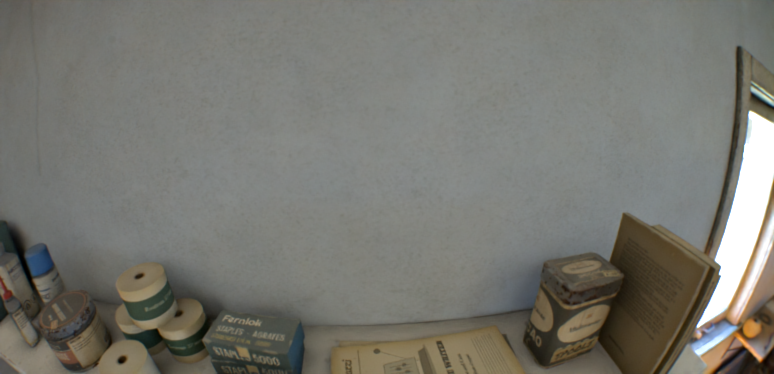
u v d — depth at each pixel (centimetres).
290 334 30.0
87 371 23.4
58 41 23.0
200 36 26.7
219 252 35.5
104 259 35.2
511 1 27.4
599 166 34.4
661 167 35.0
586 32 28.5
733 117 32.5
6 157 26.9
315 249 35.9
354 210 34.5
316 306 38.8
